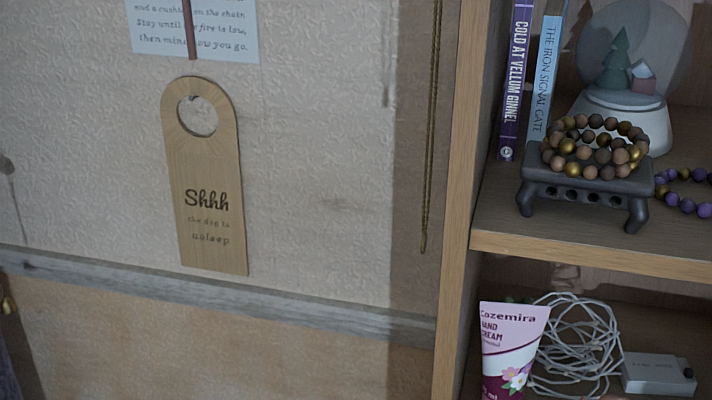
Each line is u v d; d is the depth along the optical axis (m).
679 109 0.672
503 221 0.490
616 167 0.456
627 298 0.807
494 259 0.829
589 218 0.493
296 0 0.769
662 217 0.495
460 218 0.472
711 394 0.681
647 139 0.465
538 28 0.686
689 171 0.536
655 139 0.574
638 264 0.460
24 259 1.062
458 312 0.511
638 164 0.461
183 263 0.983
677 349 0.737
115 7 0.834
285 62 0.809
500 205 0.509
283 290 0.982
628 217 0.494
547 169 0.472
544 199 0.517
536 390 0.676
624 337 0.754
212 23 0.808
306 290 0.971
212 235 0.945
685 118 0.653
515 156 0.581
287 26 0.787
